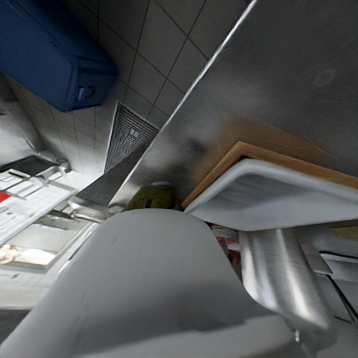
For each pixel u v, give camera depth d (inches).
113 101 32.91
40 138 56.93
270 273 4.59
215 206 5.45
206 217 5.26
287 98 2.28
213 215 5.32
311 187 2.01
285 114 2.51
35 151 57.06
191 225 2.29
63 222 194.71
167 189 7.07
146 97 30.08
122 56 24.23
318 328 3.44
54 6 19.15
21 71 21.34
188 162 4.53
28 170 68.67
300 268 4.53
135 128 43.53
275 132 2.87
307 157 3.26
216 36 19.45
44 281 83.87
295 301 3.86
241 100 2.47
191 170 4.93
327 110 2.30
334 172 2.11
